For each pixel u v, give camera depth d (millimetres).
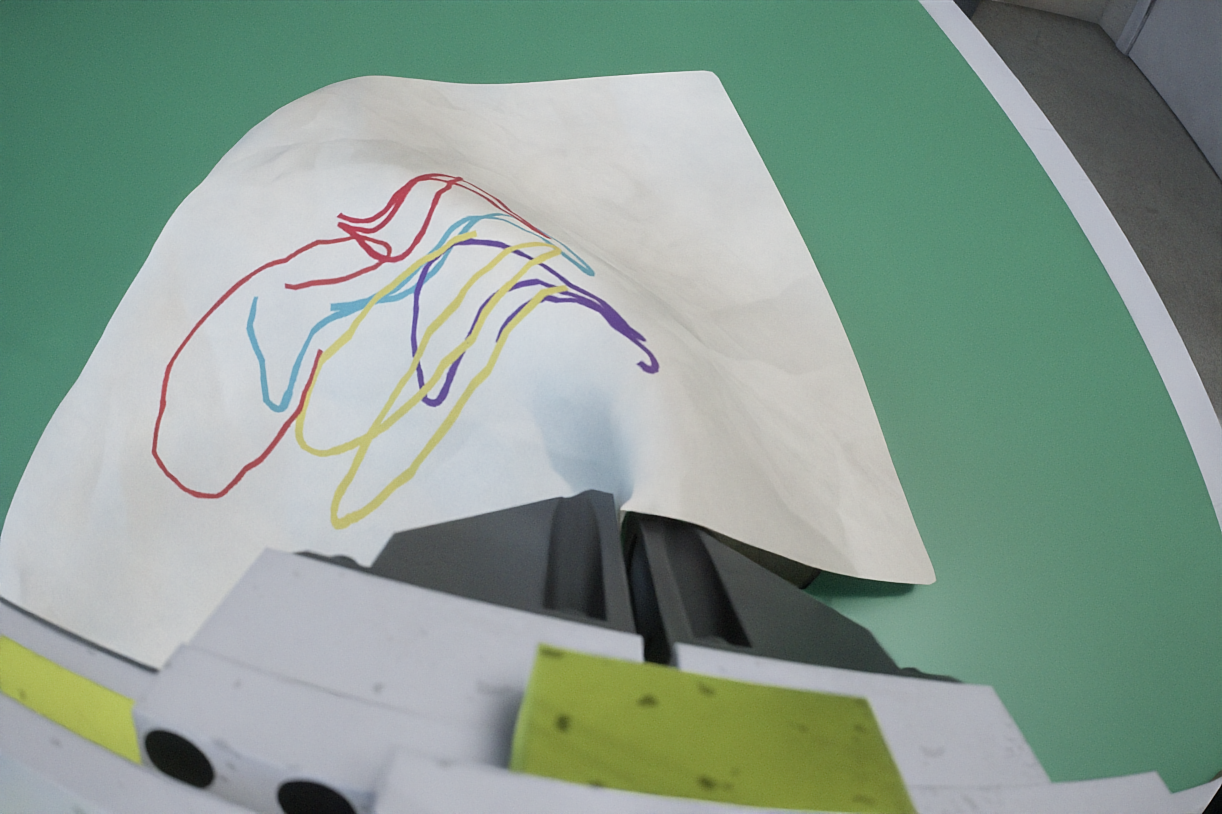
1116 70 1926
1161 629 188
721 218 249
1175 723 171
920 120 291
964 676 180
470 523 107
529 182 239
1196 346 1360
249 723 52
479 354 166
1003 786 63
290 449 174
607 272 182
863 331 233
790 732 53
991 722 76
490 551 98
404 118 234
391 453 172
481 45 288
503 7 304
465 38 290
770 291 234
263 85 269
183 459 170
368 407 174
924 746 70
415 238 180
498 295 167
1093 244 272
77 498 161
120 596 159
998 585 194
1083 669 181
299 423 175
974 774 66
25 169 243
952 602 190
